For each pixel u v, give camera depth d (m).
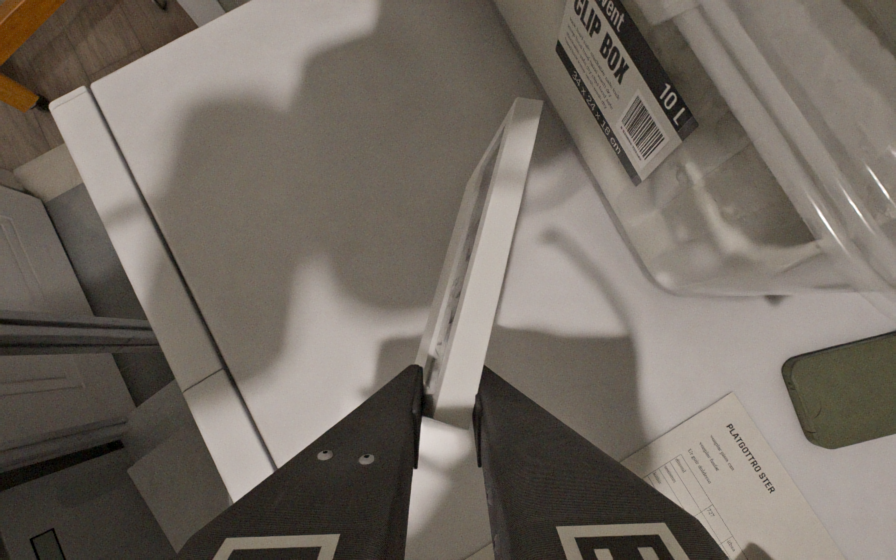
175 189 0.264
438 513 0.229
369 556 0.060
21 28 1.047
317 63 0.278
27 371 0.861
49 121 1.222
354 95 0.273
